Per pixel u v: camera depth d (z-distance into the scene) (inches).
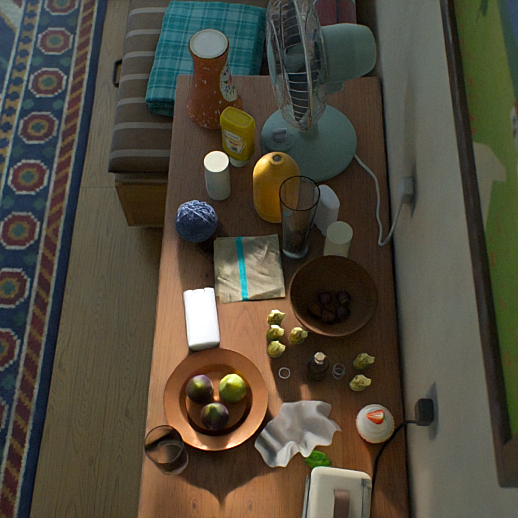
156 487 49.96
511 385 27.99
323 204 55.08
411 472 50.00
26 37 110.04
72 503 80.40
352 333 52.45
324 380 53.39
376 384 53.27
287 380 53.37
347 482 43.87
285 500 49.63
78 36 110.24
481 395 33.92
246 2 91.40
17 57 108.26
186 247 58.20
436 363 43.07
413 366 49.87
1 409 84.81
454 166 39.55
